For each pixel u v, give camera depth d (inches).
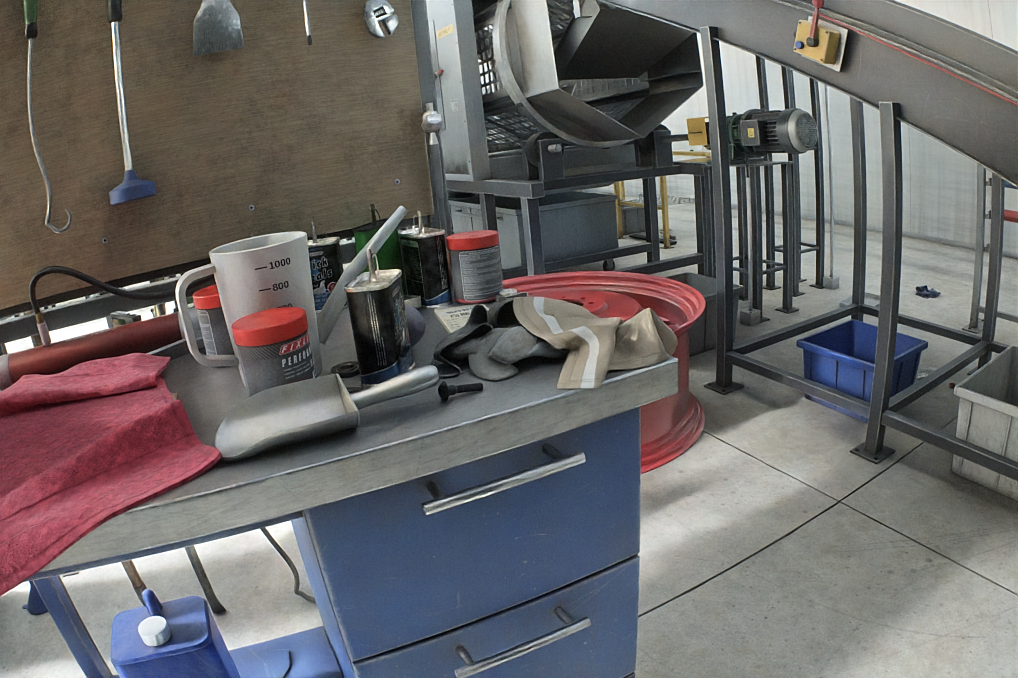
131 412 25.62
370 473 21.63
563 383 24.87
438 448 22.51
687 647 50.47
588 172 165.93
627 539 29.82
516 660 28.85
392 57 40.33
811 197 236.05
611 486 28.49
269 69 37.22
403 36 40.26
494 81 147.77
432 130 40.98
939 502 61.41
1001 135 50.11
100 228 34.99
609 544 29.38
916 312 123.05
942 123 56.74
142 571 66.78
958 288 135.61
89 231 34.70
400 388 23.61
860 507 64.55
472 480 25.29
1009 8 133.11
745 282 144.70
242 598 62.39
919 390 76.36
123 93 32.30
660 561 62.81
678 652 50.10
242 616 59.51
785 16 72.60
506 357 26.64
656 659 49.78
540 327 27.47
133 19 32.61
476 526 25.90
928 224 188.13
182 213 37.11
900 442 75.71
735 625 51.87
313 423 21.33
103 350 32.16
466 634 27.13
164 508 18.79
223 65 35.92
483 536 26.17
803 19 70.13
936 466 68.35
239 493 19.80
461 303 37.60
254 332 23.07
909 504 62.67
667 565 62.00
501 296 36.26
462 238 36.27
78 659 38.09
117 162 34.53
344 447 21.77
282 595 62.88
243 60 36.37
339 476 21.18
